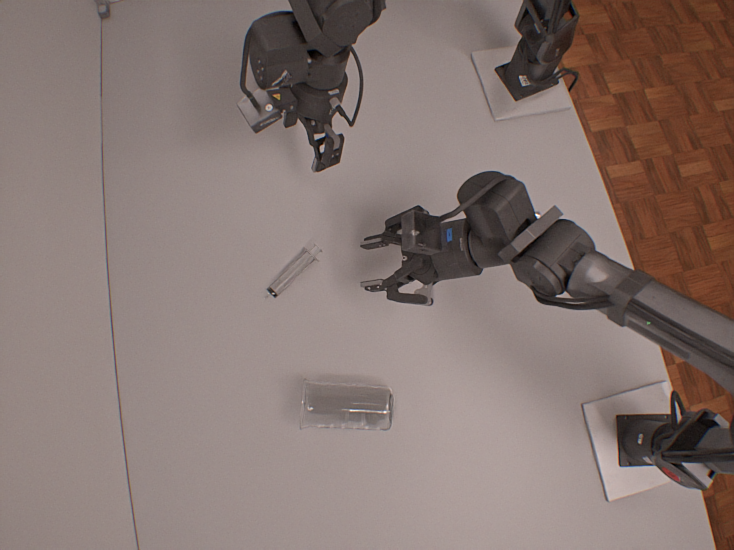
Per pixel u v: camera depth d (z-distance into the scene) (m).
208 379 0.718
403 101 0.843
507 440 0.699
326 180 0.802
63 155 0.680
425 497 0.678
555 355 0.732
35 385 0.522
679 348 0.385
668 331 0.376
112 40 0.877
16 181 0.556
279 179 0.802
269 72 0.499
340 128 0.827
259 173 0.805
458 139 0.824
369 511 0.673
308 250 0.748
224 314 0.743
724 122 1.766
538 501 0.677
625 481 0.675
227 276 0.759
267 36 0.478
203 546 0.657
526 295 0.755
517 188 0.480
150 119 0.831
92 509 0.572
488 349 0.733
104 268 0.749
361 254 0.770
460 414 0.709
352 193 0.797
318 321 0.742
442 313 0.747
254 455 0.691
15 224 0.541
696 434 0.553
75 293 0.650
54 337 0.579
